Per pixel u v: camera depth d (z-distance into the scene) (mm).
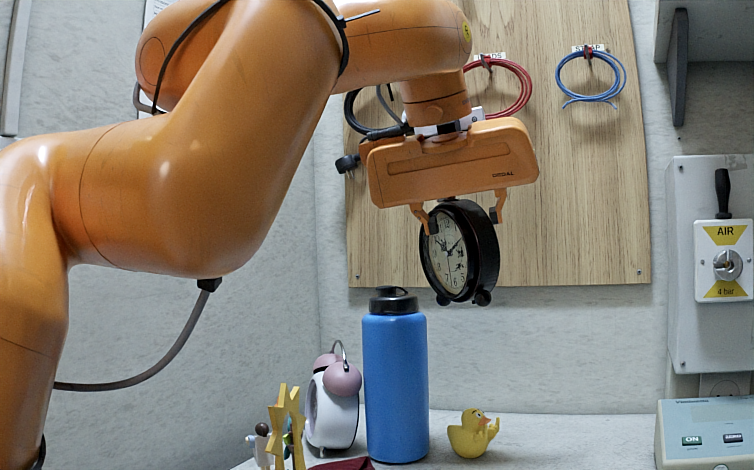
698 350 698
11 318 233
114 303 671
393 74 487
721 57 821
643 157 892
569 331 960
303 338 1082
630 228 904
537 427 905
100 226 277
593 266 928
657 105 894
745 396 676
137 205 254
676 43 683
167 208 252
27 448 238
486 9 987
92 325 635
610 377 932
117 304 676
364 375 808
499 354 1007
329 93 346
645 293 909
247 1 298
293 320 1053
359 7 462
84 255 310
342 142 1116
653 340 904
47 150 306
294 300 1059
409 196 713
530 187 967
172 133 256
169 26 336
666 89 887
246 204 281
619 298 927
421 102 650
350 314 1115
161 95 359
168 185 251
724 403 675
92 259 311
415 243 1046
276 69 297
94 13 630
